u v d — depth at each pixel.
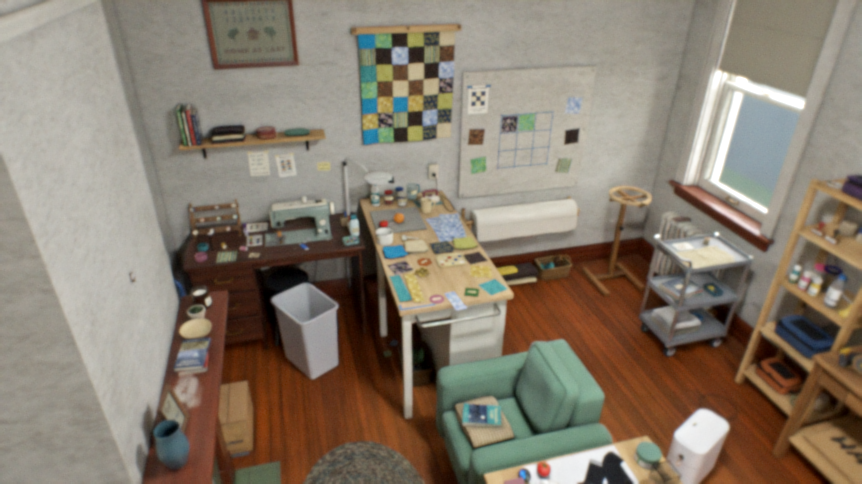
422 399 3.513
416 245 3.470
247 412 3.132
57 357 1.342
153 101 3.431
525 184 4.416
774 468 3.077
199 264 3.478
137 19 3.196
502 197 4.456
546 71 3.995
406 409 3.330
